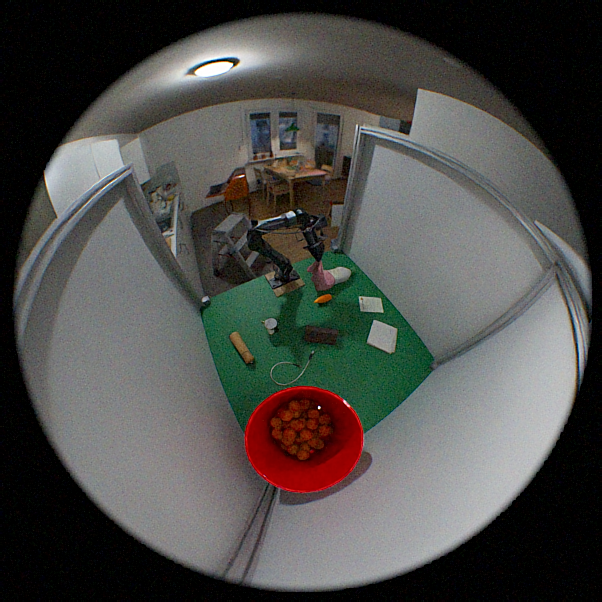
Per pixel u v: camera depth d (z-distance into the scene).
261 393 0.740
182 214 2.251
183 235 1.907
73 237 0.105
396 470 0.248
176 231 1.496
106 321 0.193
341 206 2.762
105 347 0.170
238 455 0.442
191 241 2.419
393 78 0.466
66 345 0.076
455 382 0.445
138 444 0.132
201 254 2.567
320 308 1.001
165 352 0.395
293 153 3.467
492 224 0.332
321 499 0.266
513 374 0.178
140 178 1.295
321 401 0.617
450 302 0.642
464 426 0.214
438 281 0.671
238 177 2.237
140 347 0.286
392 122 1.024
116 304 0.240
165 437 0.209
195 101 1.027
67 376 0.060
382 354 0.854
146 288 0.406
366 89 0.991
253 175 3.484
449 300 0.644
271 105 2.162
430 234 0.613
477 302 0.504
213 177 3.010
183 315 0.664
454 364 0.593
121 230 0.296
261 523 0.174
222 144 2.498
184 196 2.920
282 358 0.839
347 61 0.372
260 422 0.474
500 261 0.353
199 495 0.158
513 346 0.247
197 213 3.399
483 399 0.229
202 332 0.843
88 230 0.151
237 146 2.704
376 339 0.891
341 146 3.744
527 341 0.187
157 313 0.434
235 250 1.796
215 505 0.164
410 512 0.095
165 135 1.618
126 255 0.318
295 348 0.870
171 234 1.435
